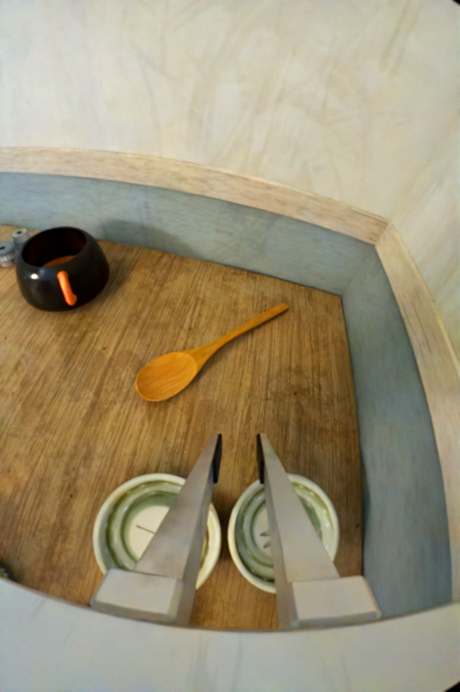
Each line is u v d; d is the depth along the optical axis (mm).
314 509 204
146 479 190
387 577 158
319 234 325
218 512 203
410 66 154
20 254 251
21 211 356
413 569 139
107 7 147
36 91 212
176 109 230
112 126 249
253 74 194
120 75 203
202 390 266
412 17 120
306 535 64
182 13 153
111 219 356
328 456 245
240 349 304
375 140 219
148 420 239
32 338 265
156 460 220
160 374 264
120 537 171
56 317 286
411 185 245
